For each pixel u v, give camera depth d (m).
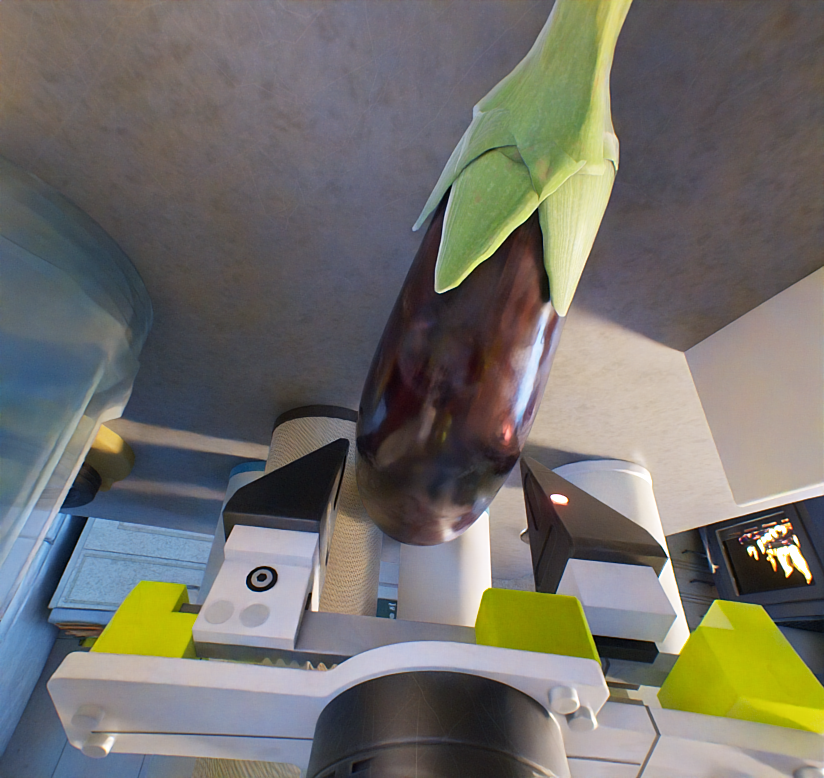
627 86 0.103
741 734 0.099
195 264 0.154
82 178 0.130
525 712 0.089
